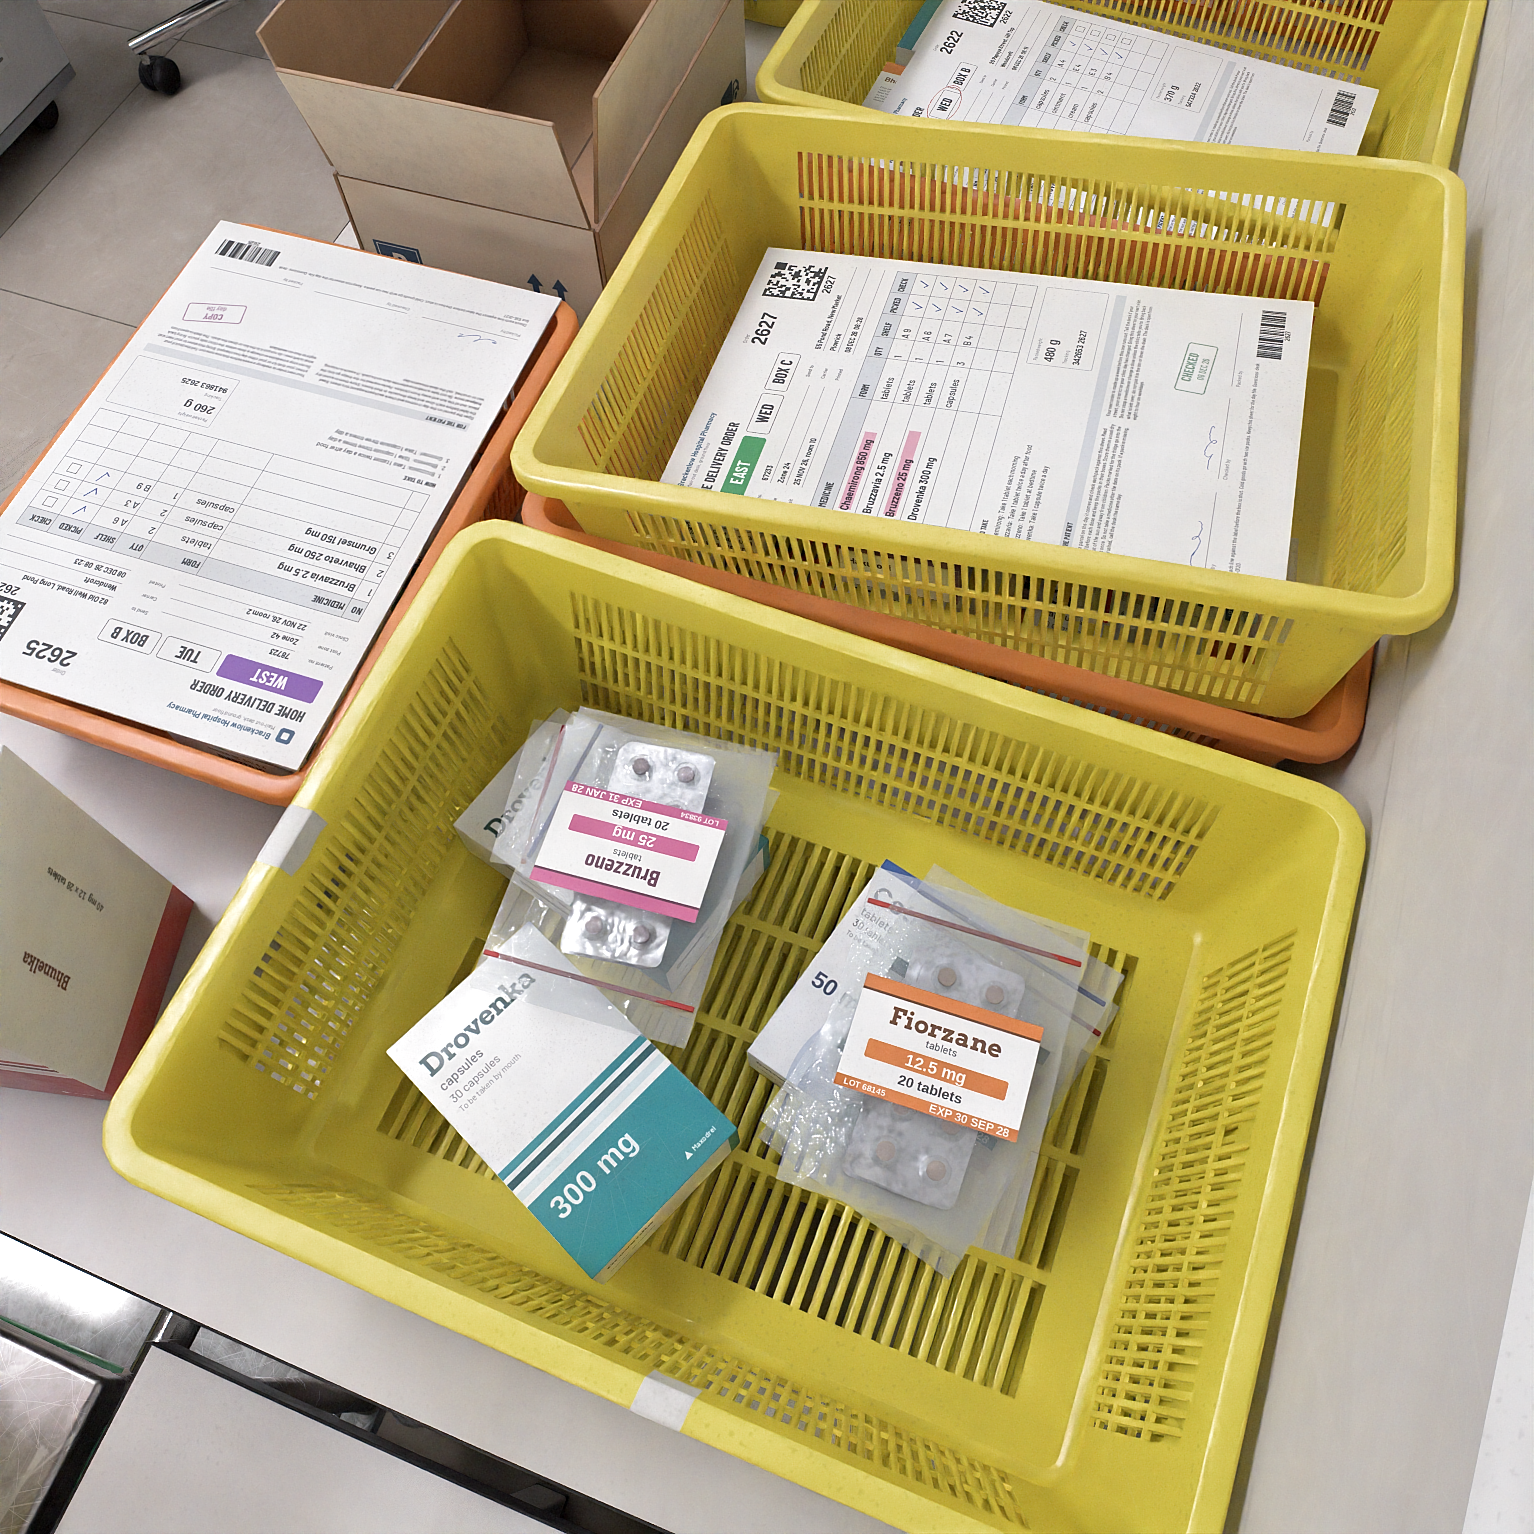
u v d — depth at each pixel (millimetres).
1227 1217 440
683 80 765
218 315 671
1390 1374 317
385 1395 522
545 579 548
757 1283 540
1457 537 491
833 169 689
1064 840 555
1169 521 578
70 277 1863
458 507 614
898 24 880
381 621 583
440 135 663
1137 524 579
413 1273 409
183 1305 538
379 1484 534
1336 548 602
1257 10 835
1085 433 613
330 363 654
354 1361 528
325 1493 532
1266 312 647
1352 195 614
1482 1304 283
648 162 748
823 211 714
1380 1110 382
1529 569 403
